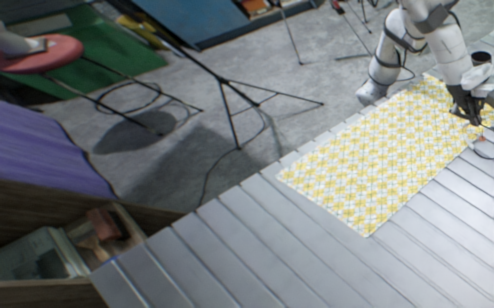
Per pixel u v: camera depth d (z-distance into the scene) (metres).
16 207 0.699
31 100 1.579
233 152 1.455
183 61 1.821
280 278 0.494
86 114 1.544
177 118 1.560
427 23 0.378
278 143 1.500
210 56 1.861
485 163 0.651
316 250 0.524
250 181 0.596
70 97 1.589
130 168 1.374
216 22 1.828
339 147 0.651
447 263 0.533
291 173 0.607
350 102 1.692
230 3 1.815
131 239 0.787
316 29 2.087
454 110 0.540
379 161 0.635
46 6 1.512
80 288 0.570
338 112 1.643
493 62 0.860
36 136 1.240
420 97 0.755
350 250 0.538
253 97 1.676
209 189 1.333
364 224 0.552
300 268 0.505
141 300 0.465
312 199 0.576
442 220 0.569
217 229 0.536
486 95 0.485
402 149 0.657
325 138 0.668
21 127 1.247
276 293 0.491
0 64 1.039
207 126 1.539
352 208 0.569
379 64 0.713
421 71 1.882
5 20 1.451
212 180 1.360
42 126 1.356
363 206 0.573
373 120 0.702
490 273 0.516
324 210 0.568
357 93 0.894
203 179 1.361
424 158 0.646
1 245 0.726
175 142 1.471
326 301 0.488
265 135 1.525
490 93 0.452
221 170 1.393
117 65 1.633
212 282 0.485
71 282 0.553
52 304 0.551
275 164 0.622
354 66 1.877
